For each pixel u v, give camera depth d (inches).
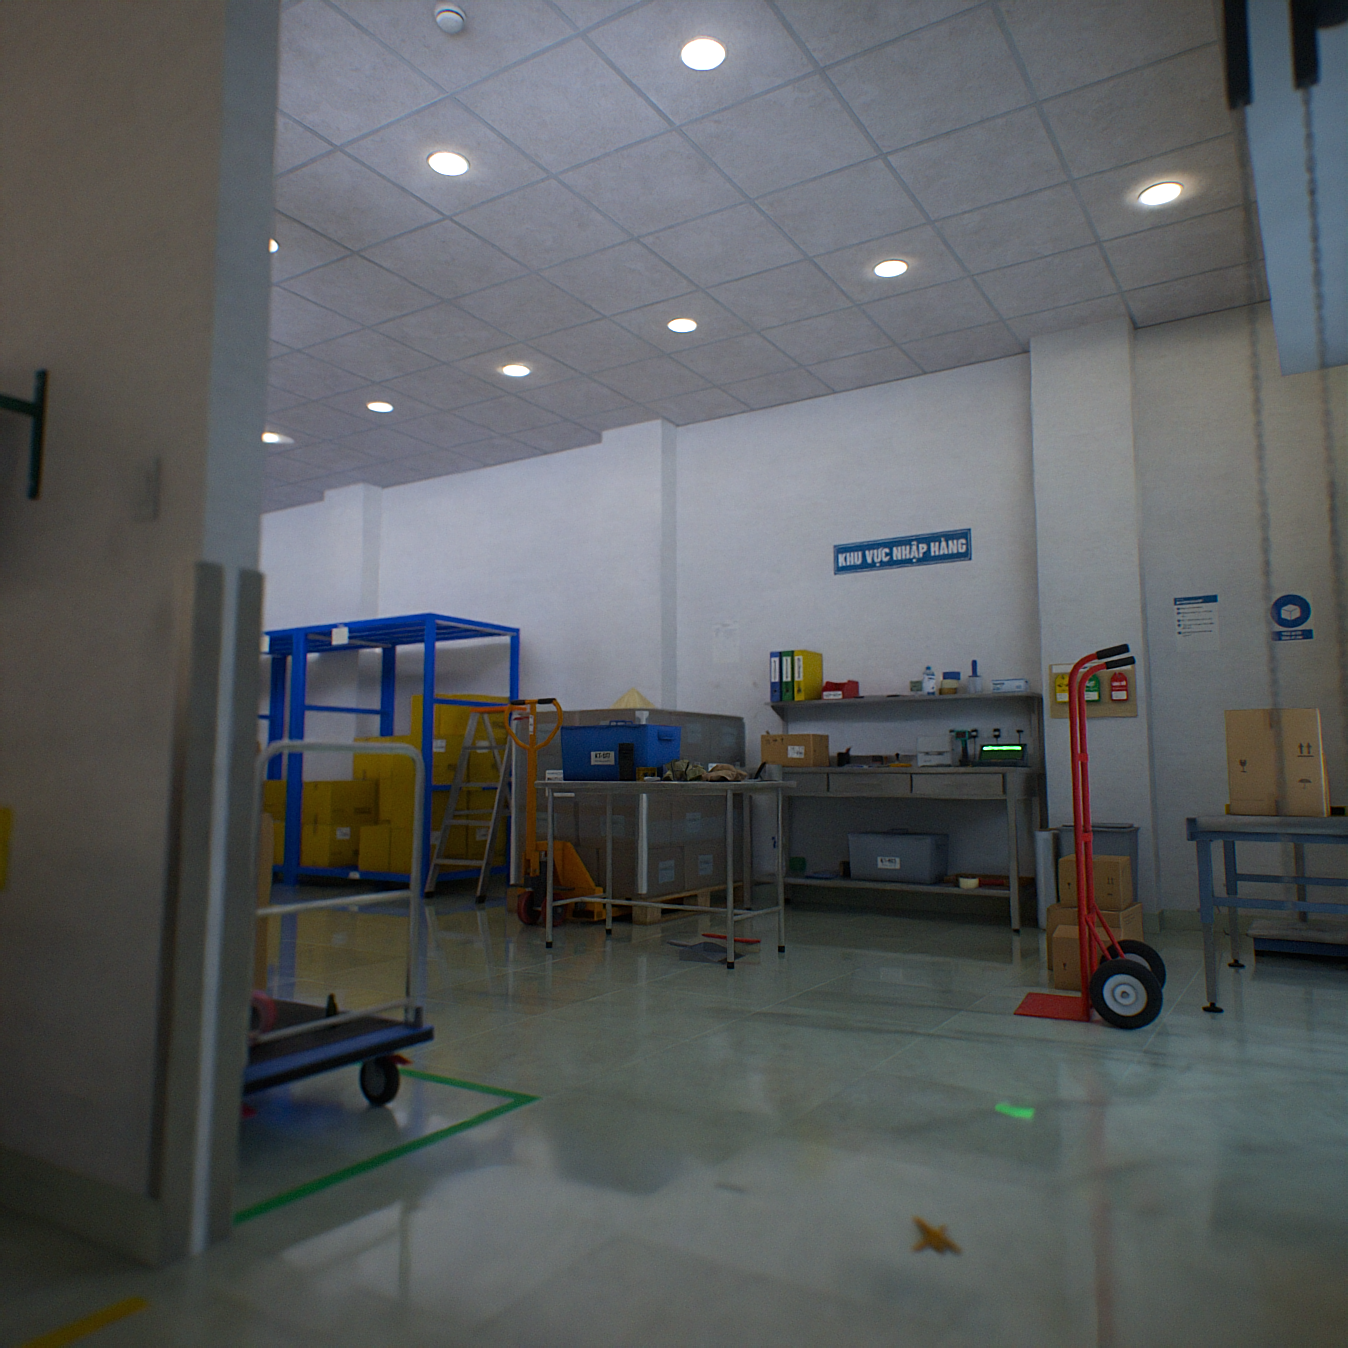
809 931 212.45
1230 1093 106.09
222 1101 72.91
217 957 73.25
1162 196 178.75
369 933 210.32
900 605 255.95
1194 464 223.45
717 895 274.51
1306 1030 132.22
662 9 135.25
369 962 178.20
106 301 84.04
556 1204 78.46
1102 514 224.65
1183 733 219.82
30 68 94.51
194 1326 61.61
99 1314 63.04
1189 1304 64.17
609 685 291.11
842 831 258.72
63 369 86.74
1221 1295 65.31
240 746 75.62
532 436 305.36
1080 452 228.30
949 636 248.64
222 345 76.43
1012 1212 77.21
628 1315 62.56
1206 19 137.58
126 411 81.01
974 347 241.78
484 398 274.50
